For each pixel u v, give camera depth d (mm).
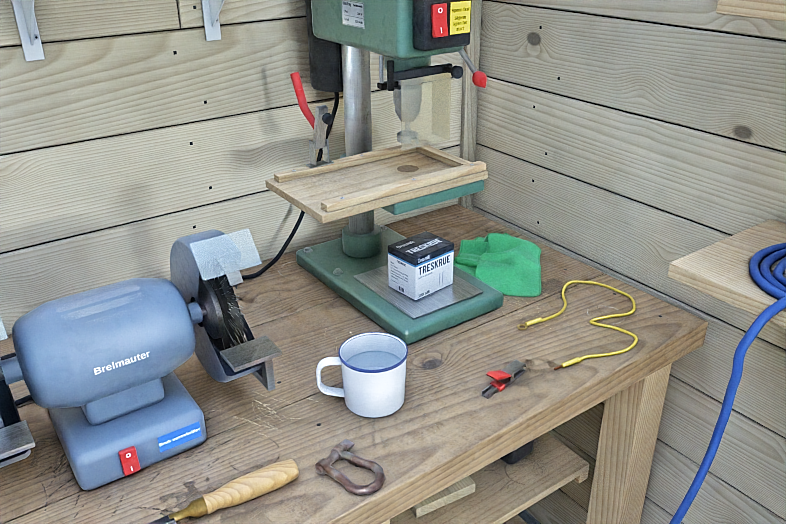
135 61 1057
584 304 1156
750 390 1124
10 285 1070
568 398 943
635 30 1119
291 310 1148
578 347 1044
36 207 1051
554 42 1260
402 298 1116
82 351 754
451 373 989
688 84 1070
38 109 1005
